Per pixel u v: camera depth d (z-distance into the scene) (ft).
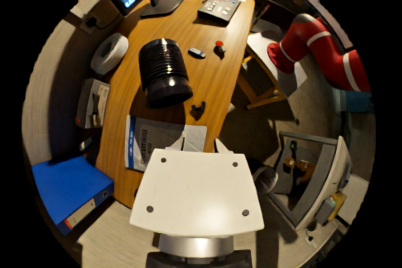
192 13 0.811
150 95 0.594
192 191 0.277
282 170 2.856
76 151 0.990
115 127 0.957
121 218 0.890
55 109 0.462
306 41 0.467
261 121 3.333
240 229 0.186
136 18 0.802
